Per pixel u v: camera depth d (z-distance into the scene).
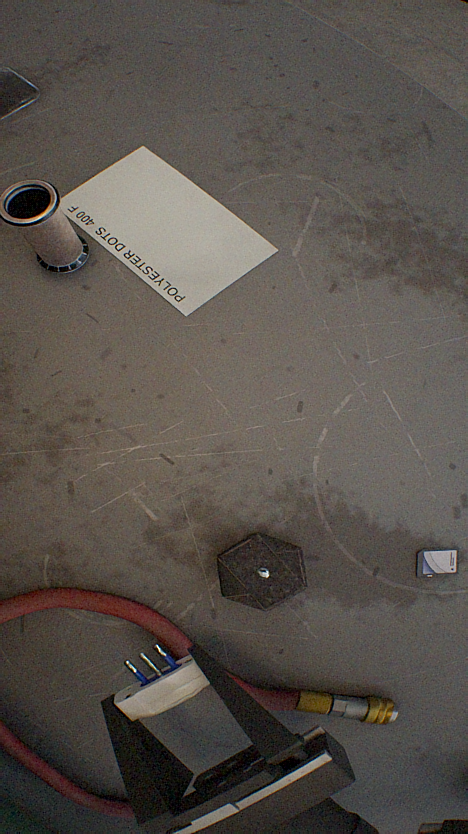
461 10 1.438
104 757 0.421
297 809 0.235
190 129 0.456
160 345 0.444
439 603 0.436
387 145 0.459
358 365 0.446
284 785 0.240
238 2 0.470
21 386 0.439
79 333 0.443
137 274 0.446
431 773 0.426
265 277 0.449
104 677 0.426
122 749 0.283
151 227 0.448
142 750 0.286
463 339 0.449
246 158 0.455
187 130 0.456
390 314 0.449
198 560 0.434
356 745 0.426
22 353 0.441
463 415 0.445
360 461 0.441
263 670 0.429
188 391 0.442
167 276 0.446
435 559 0.435
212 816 0.233
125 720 0.306
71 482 0.436
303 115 0.460
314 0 1.417
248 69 0.462
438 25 1.423
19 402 0.439
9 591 0.429
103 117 0.456
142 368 0.442
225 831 0.233
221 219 0.450
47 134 0.454
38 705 0.423
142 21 0.465
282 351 0.445
